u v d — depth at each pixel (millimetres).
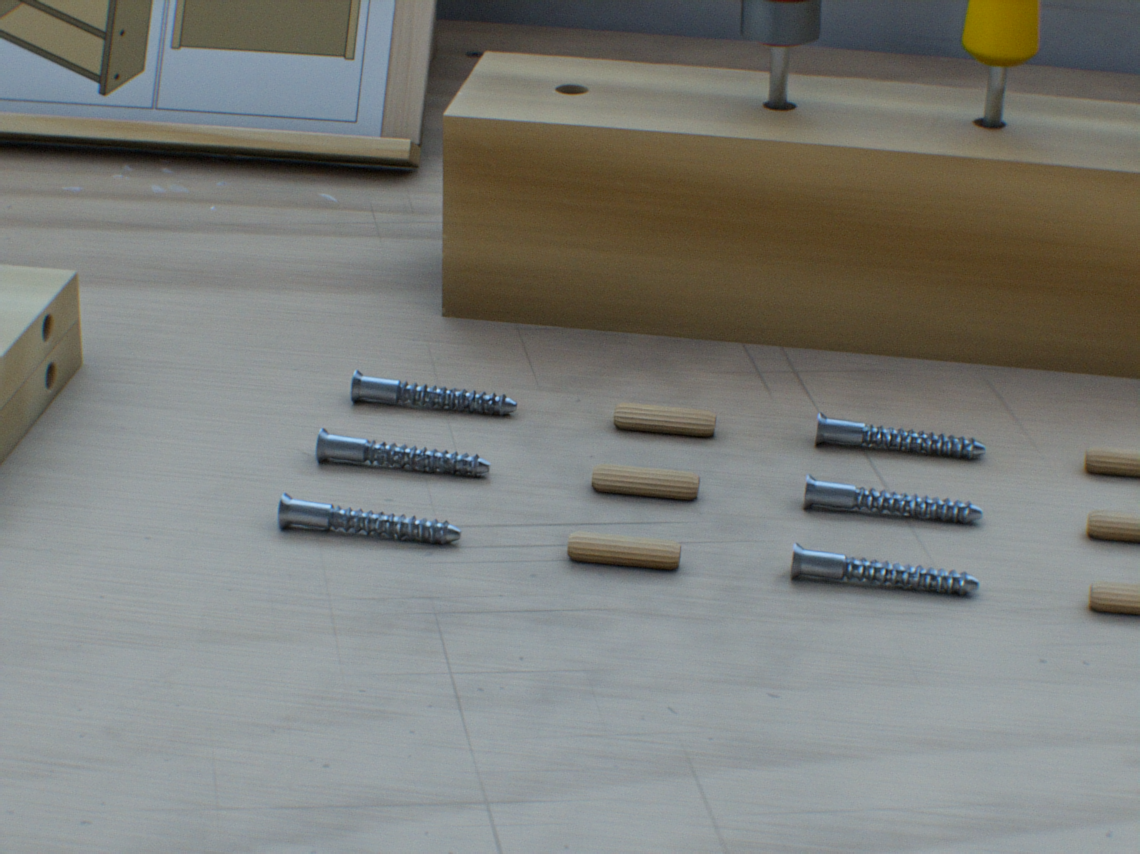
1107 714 631
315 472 741
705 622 669
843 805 593
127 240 901
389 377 801
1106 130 820
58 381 784
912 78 1092
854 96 843
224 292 860
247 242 902
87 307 846
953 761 611
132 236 905
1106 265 800
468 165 821
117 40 983
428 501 726
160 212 927
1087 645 661
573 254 828
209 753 606
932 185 798
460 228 831
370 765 604
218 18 978
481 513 721
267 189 950
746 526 717
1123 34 1124
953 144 802
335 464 746
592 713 627
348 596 676
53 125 971
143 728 615
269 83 974
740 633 664
